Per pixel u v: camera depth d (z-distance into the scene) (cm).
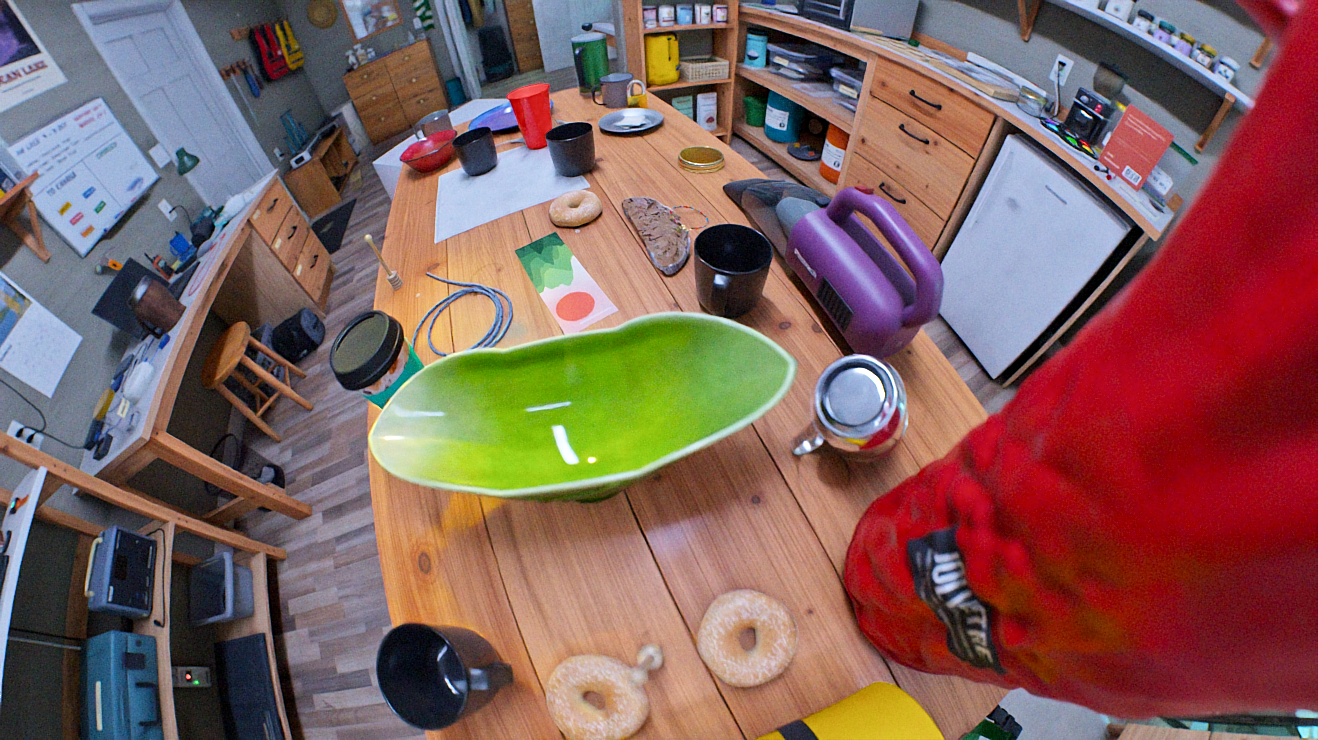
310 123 225.3
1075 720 56.4
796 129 195.7
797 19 124.1
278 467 110.5
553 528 34.8
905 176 125.2
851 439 30.2
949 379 42.2
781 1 163.3
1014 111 74.0
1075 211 69.6
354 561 97.3
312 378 137.2
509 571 32.5
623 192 62.8
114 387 46.6
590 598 31.4
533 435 36.0
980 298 118.1
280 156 179.6
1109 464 8.0
